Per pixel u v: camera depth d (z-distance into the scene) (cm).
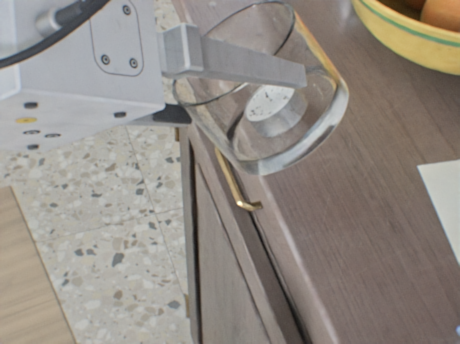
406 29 77.3
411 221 74.9
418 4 88.1
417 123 82.4
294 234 73.9
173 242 184.5
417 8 88.9
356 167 78.8
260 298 97.2
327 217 75.1
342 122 82.4
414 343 67.2
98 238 185.1
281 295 95.0
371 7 78.6
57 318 65.8
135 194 192.9
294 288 91.6
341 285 70.6
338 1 94.2
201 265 131.3
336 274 71.3
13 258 69.3
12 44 39.4
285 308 94.0
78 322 171.8
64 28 36.6
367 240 73.5
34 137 47.6
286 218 75.0
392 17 77.1
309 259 72.2
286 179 77.8
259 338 103.4
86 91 41.7
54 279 178.3
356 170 78.6
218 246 115.1
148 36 45.2
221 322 125.7
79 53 41.8
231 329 119.4
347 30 91.1
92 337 169.6
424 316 68.8
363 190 77.1
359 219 75.0
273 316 93.5
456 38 75.1
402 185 77.5
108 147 201.9
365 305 69.4
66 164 198.5
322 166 78.8
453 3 80.7
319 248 72.9
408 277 71.1
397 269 71.6
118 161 199.2
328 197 76.5
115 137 204.0
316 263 72.0
